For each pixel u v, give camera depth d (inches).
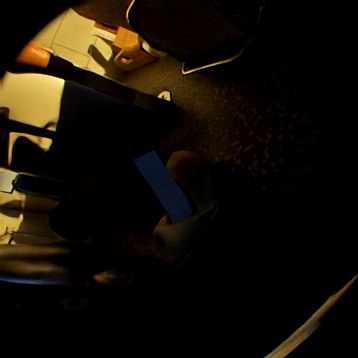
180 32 4.87
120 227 9.73
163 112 6.68
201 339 3.72
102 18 4.76
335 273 2.12
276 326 2.56
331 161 2.44
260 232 3.18
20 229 18.50
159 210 6.44
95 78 5.75
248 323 2.96
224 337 3.27
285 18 3.40
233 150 4.09
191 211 4.04
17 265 7.21
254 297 3.00
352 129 2.25
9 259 7.23
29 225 19.64
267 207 3.16
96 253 9.88
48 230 20.44
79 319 2.91
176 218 3.88
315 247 2.41
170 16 4.22
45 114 7.39
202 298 3.97
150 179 3.86
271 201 3.12
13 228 16.75
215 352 3.34
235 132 4.14
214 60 5.39
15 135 7.25
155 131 7.97
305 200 2.66
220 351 3.25
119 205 7.94
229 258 3.61
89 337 3.12
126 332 2.94
